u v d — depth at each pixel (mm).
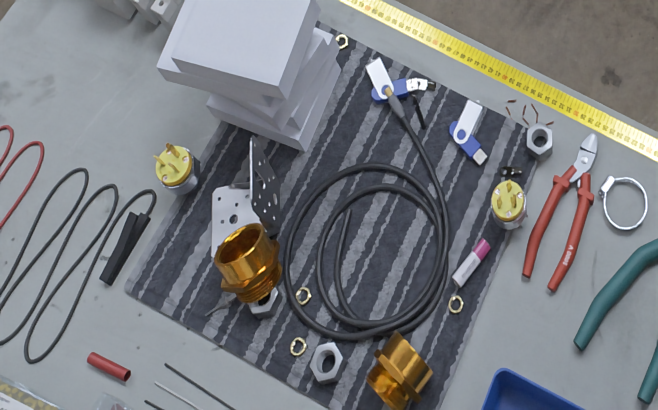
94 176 904
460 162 931
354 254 883
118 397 818
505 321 870
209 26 829
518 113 964
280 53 821
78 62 955
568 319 875
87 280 859
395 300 867
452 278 870
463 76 978
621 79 1987
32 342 833
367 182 915
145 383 825
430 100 958
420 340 853
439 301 869
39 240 873
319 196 905
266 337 844
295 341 842
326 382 825
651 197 934
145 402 816
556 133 957
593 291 888
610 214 923
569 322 874
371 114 947
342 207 896
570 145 952
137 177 906
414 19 1003
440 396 833
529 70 986
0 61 949
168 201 898
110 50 963
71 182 900
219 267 808
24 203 887
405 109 952
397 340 799
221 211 890
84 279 857
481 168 929
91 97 939
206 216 889
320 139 931
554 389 847
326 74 929
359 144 932
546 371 853
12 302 847
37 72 947
